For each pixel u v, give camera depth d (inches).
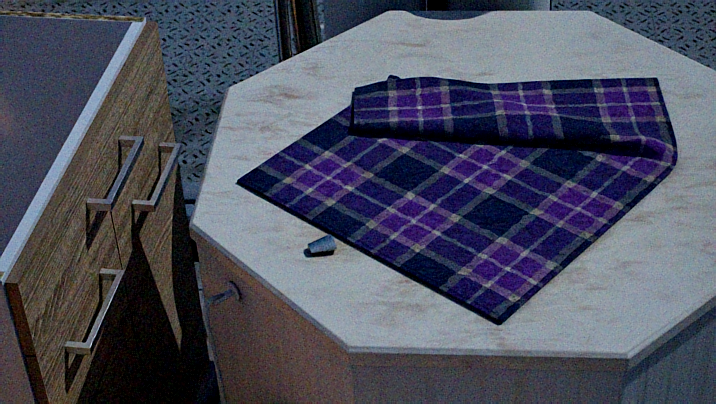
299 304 63.11
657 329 60.82
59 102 85.48
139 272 81.05
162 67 82.87
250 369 70.78
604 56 78.49
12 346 65.71
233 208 68.92
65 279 69.19
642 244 65.39
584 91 75.42
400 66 78.59
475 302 62.38
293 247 66.33
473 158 71.06
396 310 62.50
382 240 66.12
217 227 67.79
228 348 71.83
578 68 77.63
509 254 64.90
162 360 86.89
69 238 69.36
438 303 62.75
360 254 65.70
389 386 62.21
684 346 63.50
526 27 81.35
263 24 142.74
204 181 70.81
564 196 68.19
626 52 78.72
